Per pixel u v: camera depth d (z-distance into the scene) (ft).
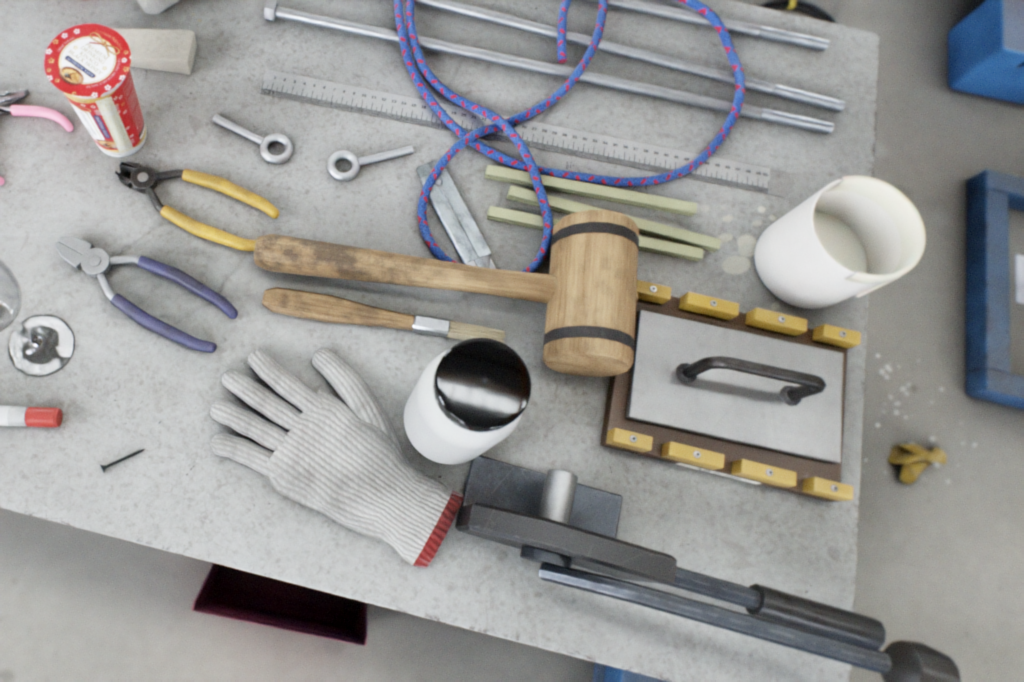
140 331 2.076
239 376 2.004
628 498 1.977
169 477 1.966
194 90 2.297
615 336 1.862
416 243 2.170
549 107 2.308
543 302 2.028
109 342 2.066
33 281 2.111
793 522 1.969
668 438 1.985
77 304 2.094
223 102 2.287
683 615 1.597
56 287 2.107
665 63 2.325
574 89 2.328
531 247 2.174
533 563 1.925
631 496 1.979
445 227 2.172
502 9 2.407
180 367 2.050
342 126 2.273
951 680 1.434
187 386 2.036
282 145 2.250
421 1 2.367
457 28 2.382
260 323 2.091
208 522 1.936
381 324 2.062
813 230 1.912
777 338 2.071
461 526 1.869
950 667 1.447
